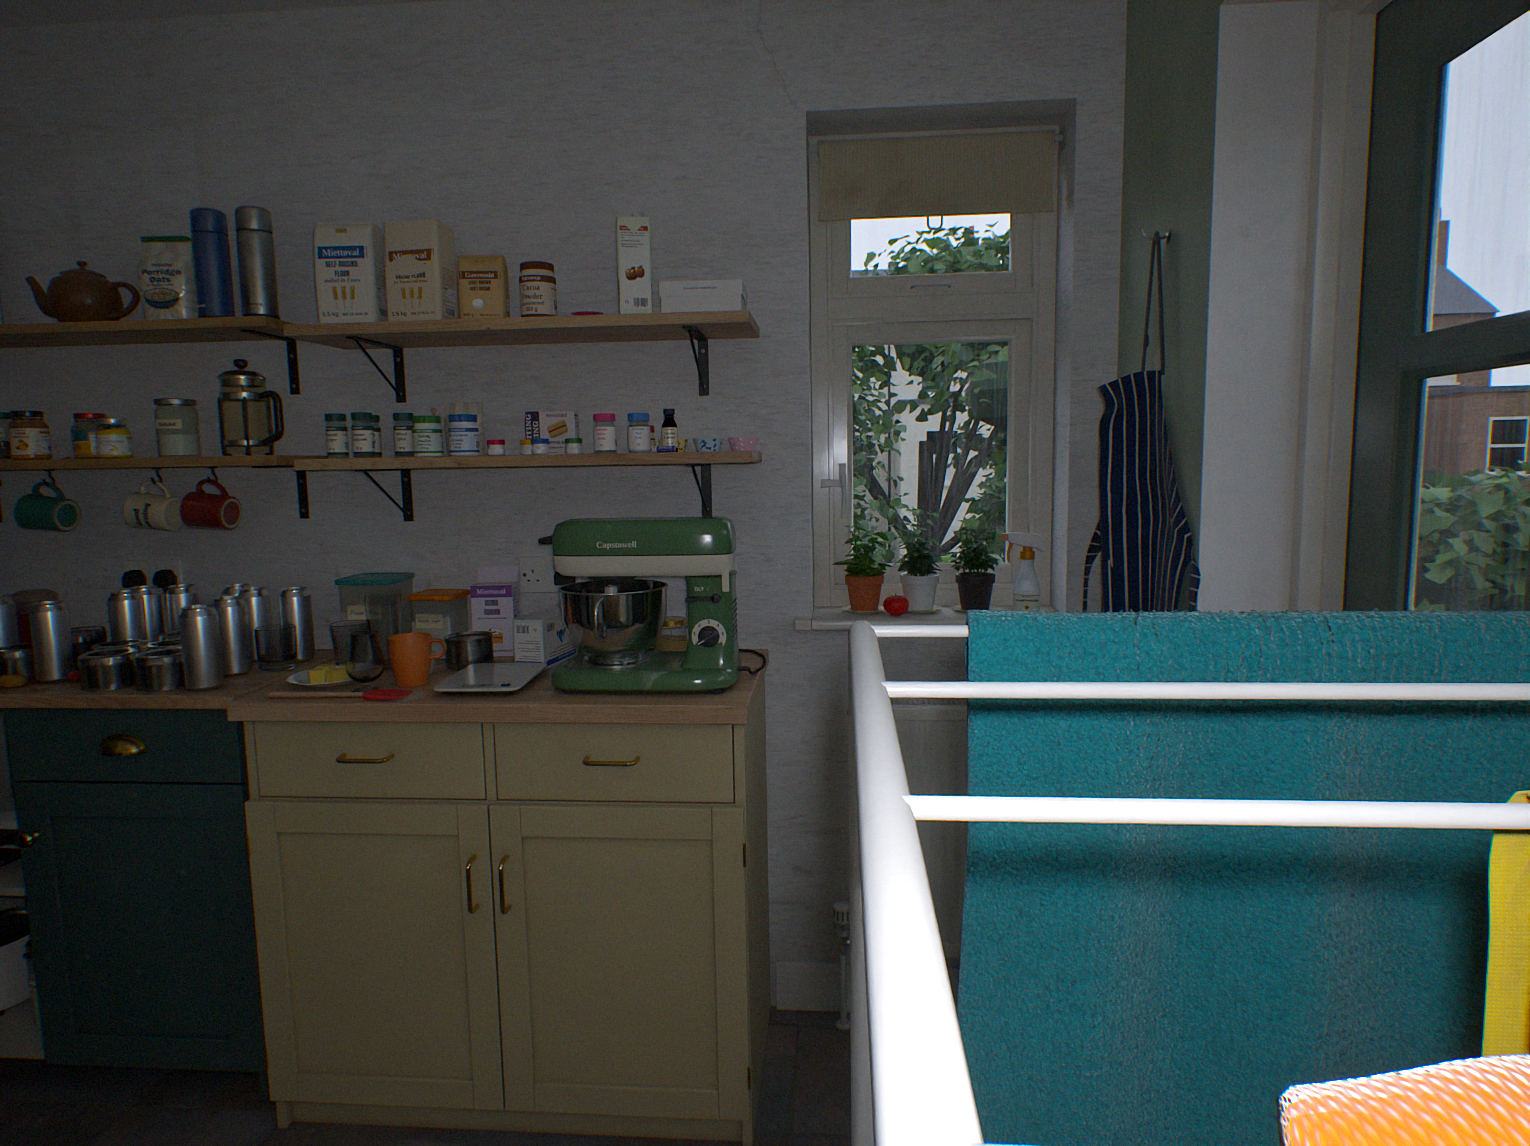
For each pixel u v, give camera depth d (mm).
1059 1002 502
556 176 2044
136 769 1822
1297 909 480
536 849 1720
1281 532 1532
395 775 1737
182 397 2176
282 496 2185
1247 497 1530
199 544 2216
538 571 2145
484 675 1828
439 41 2031
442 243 1930
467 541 2160
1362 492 1440
